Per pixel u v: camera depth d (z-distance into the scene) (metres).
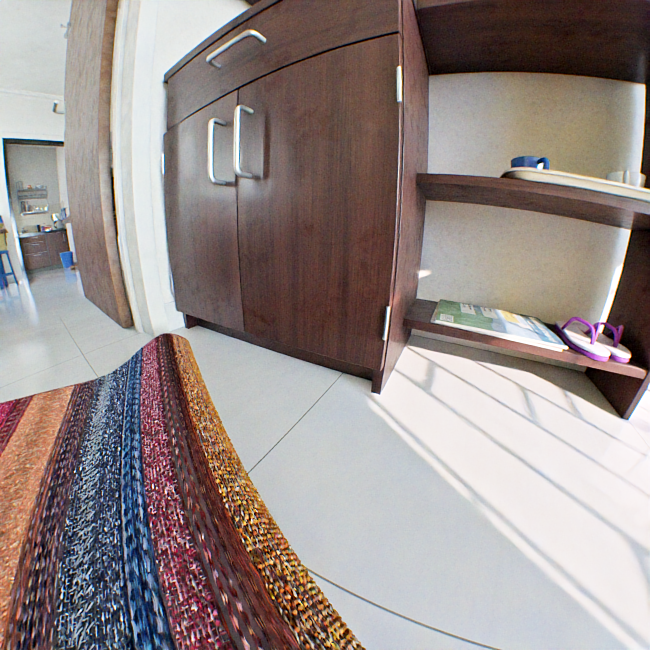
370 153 0.273
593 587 0.095
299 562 0.136
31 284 1.759
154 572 0.104
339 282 0.358
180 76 0.374
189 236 0.505
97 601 0.091
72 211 0.805
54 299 1.049
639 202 0.192
